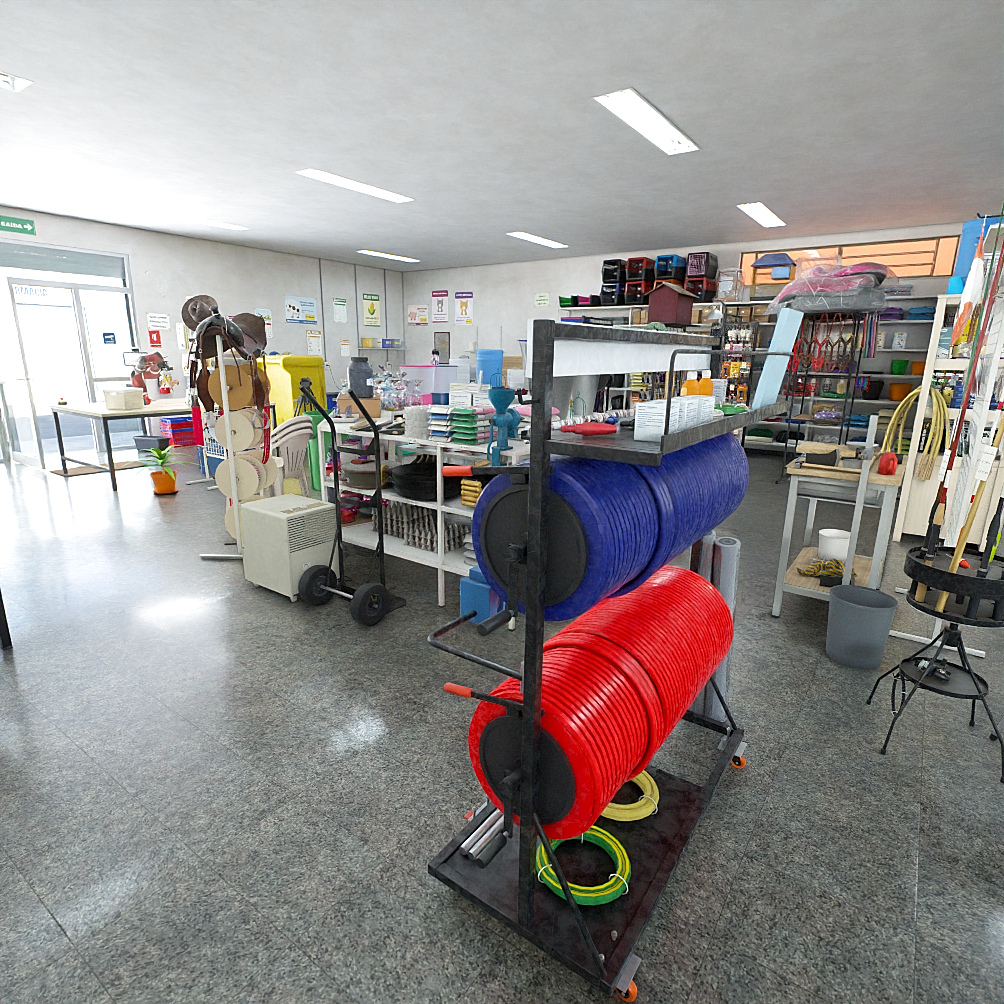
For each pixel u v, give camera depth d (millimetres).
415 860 1710
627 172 5231
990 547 1966
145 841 1764
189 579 3741
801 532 4934
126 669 2694
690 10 2763
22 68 3470
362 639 3001
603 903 1458
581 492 1150
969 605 2021
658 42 3048
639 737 1442
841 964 1441
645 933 1507
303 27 2960
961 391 4371
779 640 3060
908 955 1467
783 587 3267
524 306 10607
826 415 6646
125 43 3155
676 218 6979
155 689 2541
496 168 5171
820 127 4153
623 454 1023
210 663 2754
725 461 1723
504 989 1371
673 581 1973
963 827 1867
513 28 2936
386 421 3766
